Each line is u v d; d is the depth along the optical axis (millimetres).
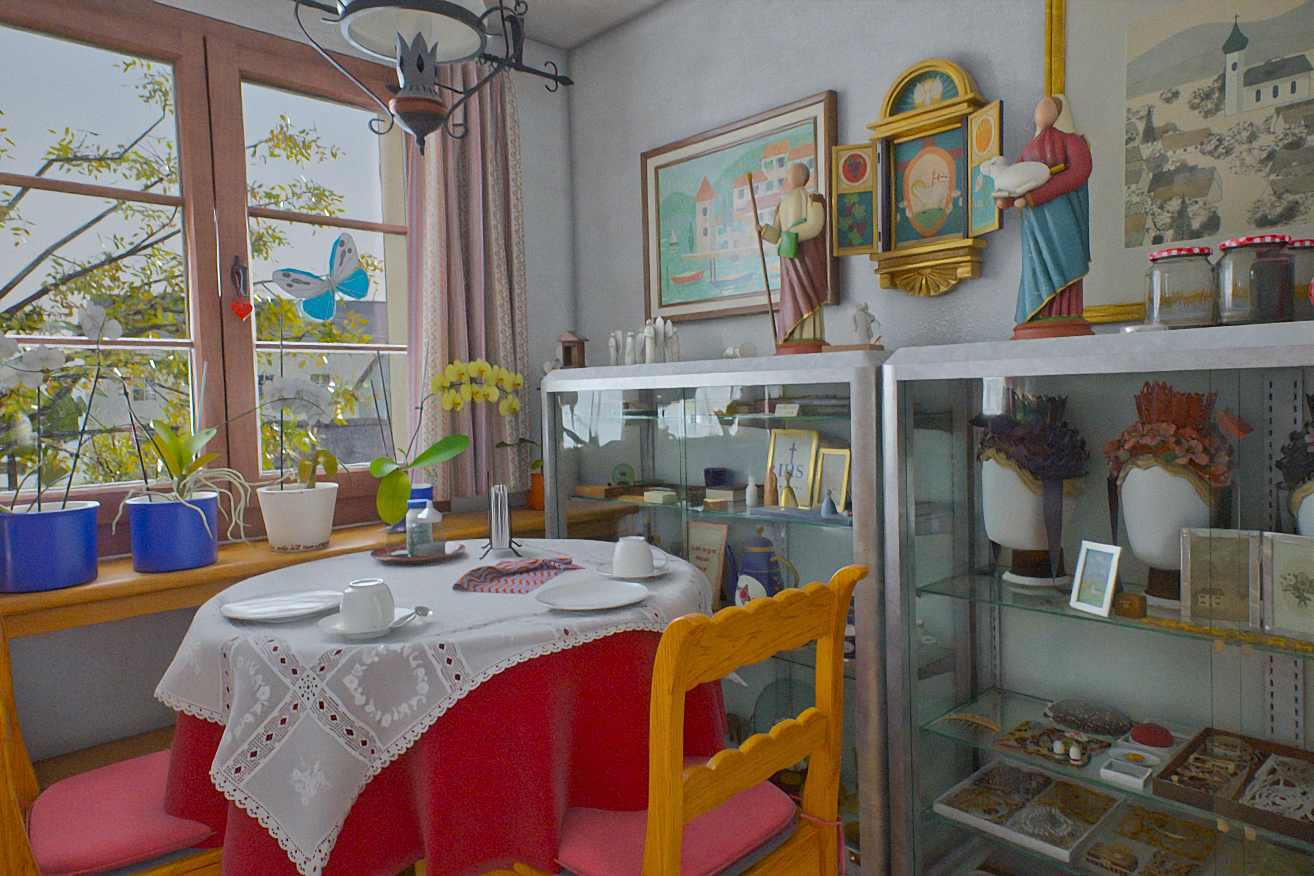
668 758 1047
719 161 2313
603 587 1539
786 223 1905
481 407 2417
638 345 2388
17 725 1484
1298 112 1408
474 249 2401
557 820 1237
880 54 1963
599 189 2711
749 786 1187
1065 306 1448
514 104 2487
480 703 1226
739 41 2265
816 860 1336
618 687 1324
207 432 1874
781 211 1921
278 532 1947
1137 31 1569
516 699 1233
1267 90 1436
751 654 1171
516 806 1248
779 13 2166
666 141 2481
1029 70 1724
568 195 2807
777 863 1263
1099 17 1614
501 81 2502
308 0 2107
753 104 2240
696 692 1507
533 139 2708
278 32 2171
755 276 2240
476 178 2398
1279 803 1259
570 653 1282
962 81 1774
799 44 2125
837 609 1297
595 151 2717
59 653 1874
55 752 1874
